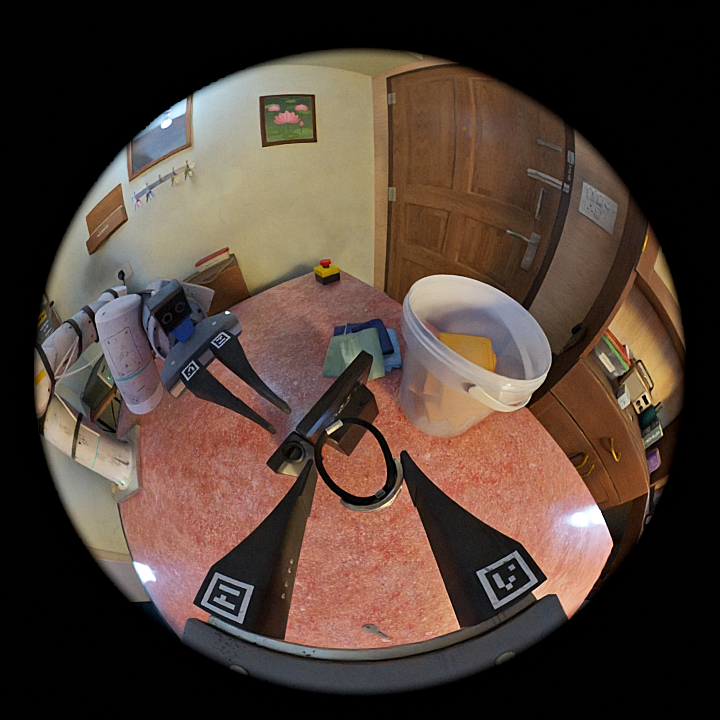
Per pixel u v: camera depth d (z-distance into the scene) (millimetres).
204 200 408
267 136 300
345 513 225
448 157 405
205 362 161
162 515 159
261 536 52
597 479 227
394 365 384
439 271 926
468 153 322
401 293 1301
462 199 538
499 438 278
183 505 192
